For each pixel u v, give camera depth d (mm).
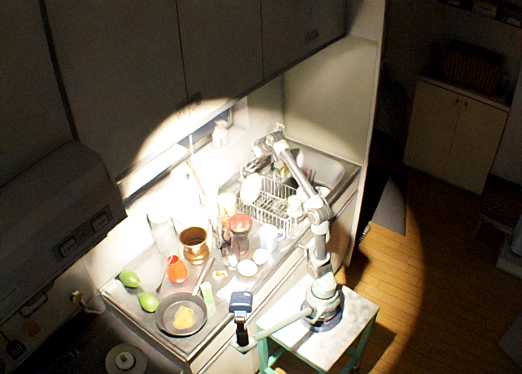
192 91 1158
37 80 740
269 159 2267
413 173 3508
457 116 2968
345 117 2108
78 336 1503
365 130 2077
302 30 1513
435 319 2394
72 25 754
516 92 2548
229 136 2081
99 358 1432
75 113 857
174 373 1399
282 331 1679
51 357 1472
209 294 1564
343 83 1997
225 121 2100
